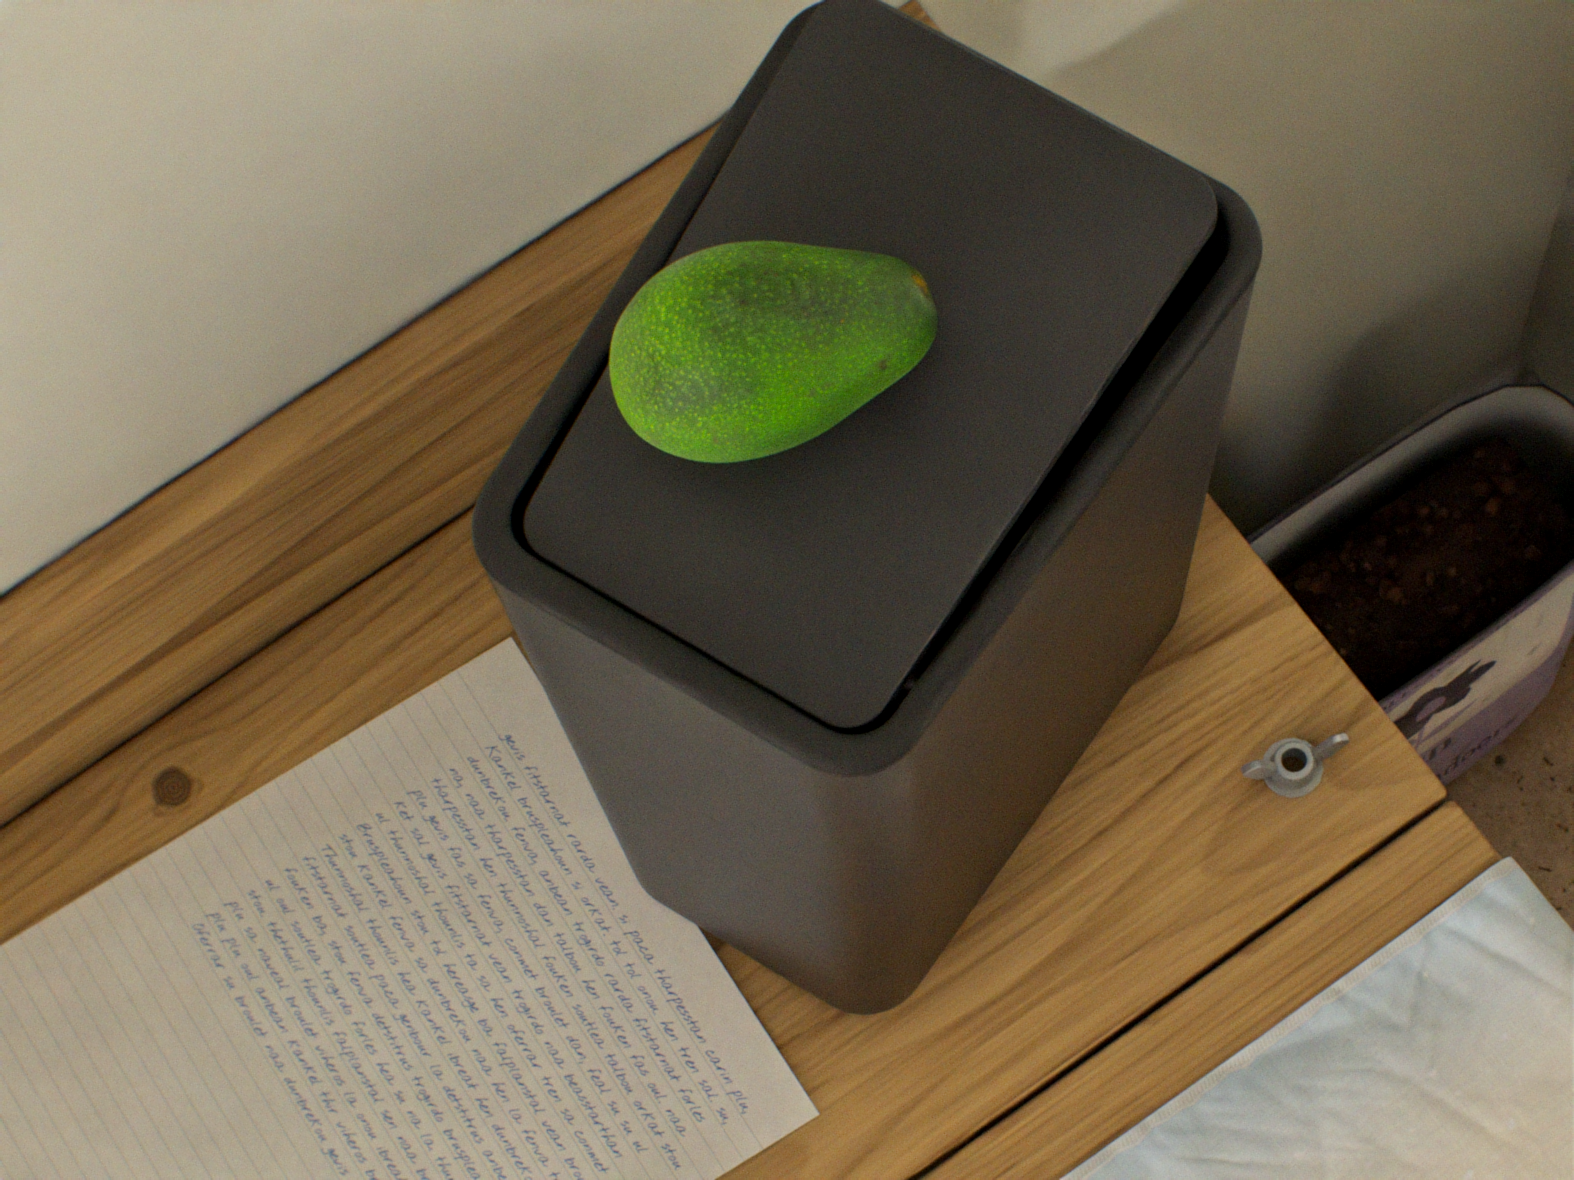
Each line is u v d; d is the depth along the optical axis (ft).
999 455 3.333
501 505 3.355
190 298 3.772
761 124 3.402
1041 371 3.342
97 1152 4.245
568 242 4.148
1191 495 3.907
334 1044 4.282
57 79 3.277
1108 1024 4.290
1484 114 5.902
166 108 3.438
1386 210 5.997
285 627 4.428
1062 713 4.016
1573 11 5.753
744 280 3.197
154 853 4.349
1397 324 6.569
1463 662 6.369
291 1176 4.237
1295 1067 4.271
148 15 3.287
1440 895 4.332
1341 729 4.391
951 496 3.331
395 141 3.775
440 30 3.645
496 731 4.391
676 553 3.345
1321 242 5.926
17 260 3.490
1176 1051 4.280
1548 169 6.364
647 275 3.421
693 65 4.056
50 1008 4.295
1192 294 3.699
